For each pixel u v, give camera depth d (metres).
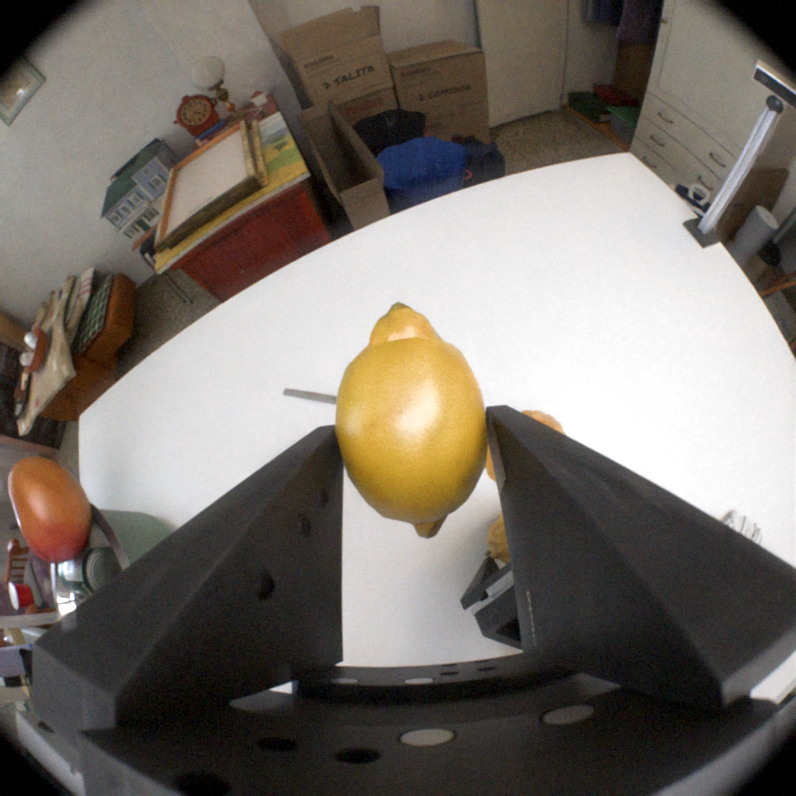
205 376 0.492
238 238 0.809
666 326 0.354
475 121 1.389
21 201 0.813
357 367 0.089
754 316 0.316
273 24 0.797
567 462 0.053
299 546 0.063
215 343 0.507
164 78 0.813
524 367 0.385
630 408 0.341
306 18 0.821
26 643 0.593
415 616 0.333
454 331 0.417
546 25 0.947
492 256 0.437
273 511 0.054
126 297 1.558
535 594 0.059
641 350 0.355
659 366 0.344
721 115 0.596
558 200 0.444
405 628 0.330
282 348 0.469
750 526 0.242
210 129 1.073
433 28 1.018
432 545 0.353
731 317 0.328
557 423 0.353
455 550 0.346
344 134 1.000
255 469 0.425
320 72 0.941
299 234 0.889
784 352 0.287
